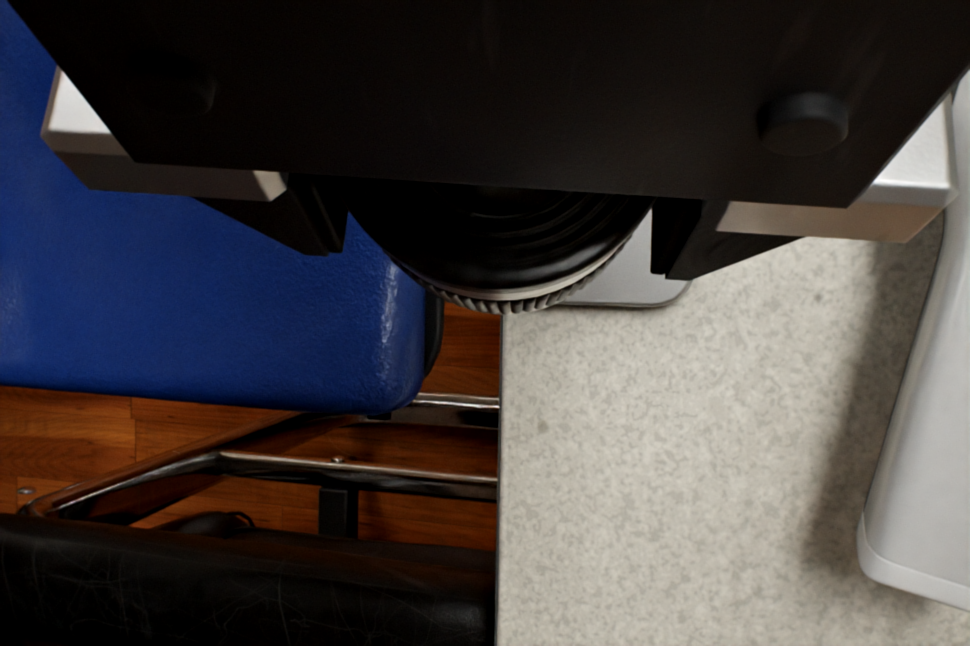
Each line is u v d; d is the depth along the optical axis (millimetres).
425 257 107
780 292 333
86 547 500
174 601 477
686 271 126
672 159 77
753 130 71
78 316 375
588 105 70
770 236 111
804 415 332
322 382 336
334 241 128
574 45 63
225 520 798
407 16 61
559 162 79
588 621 360
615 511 355
